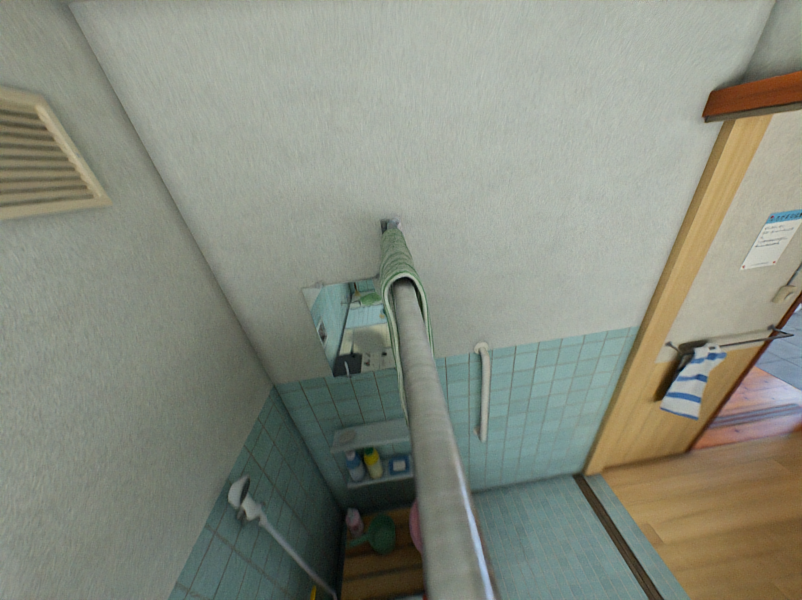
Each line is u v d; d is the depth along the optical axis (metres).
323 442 1.205
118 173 0.534
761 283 1.020
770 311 1.104
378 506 1.558
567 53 0.605
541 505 1.493
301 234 0.738
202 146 0.615
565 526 1.399
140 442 0.497
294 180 0.671
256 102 0.587
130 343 0.507
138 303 0.534
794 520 1.316
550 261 0.869
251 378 0.870
